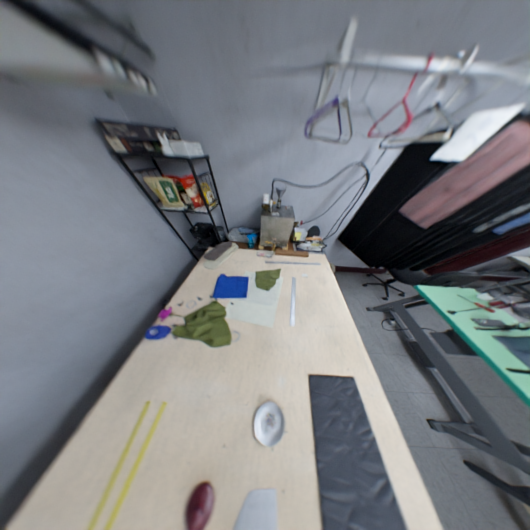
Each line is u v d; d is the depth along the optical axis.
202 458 0.384
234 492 0.349
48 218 0.506
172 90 0.634
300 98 0.636
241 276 0.929
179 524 0.316
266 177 0.954
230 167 0.909
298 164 0.875
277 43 0.521
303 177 0.942
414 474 0.384
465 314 0.916
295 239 1.206
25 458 0.515
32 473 0.537
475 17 0.463
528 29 0.476
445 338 0.935
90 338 0.673
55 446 0.593
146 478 0.356
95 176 0.623
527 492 0.662
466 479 0.789
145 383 0.495
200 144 0.732
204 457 0.385
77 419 0.658
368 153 0.807
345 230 1.309
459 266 1.867
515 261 1.523
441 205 0.670
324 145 0.784
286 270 1.001
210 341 0.608
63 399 0.601
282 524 0.323
